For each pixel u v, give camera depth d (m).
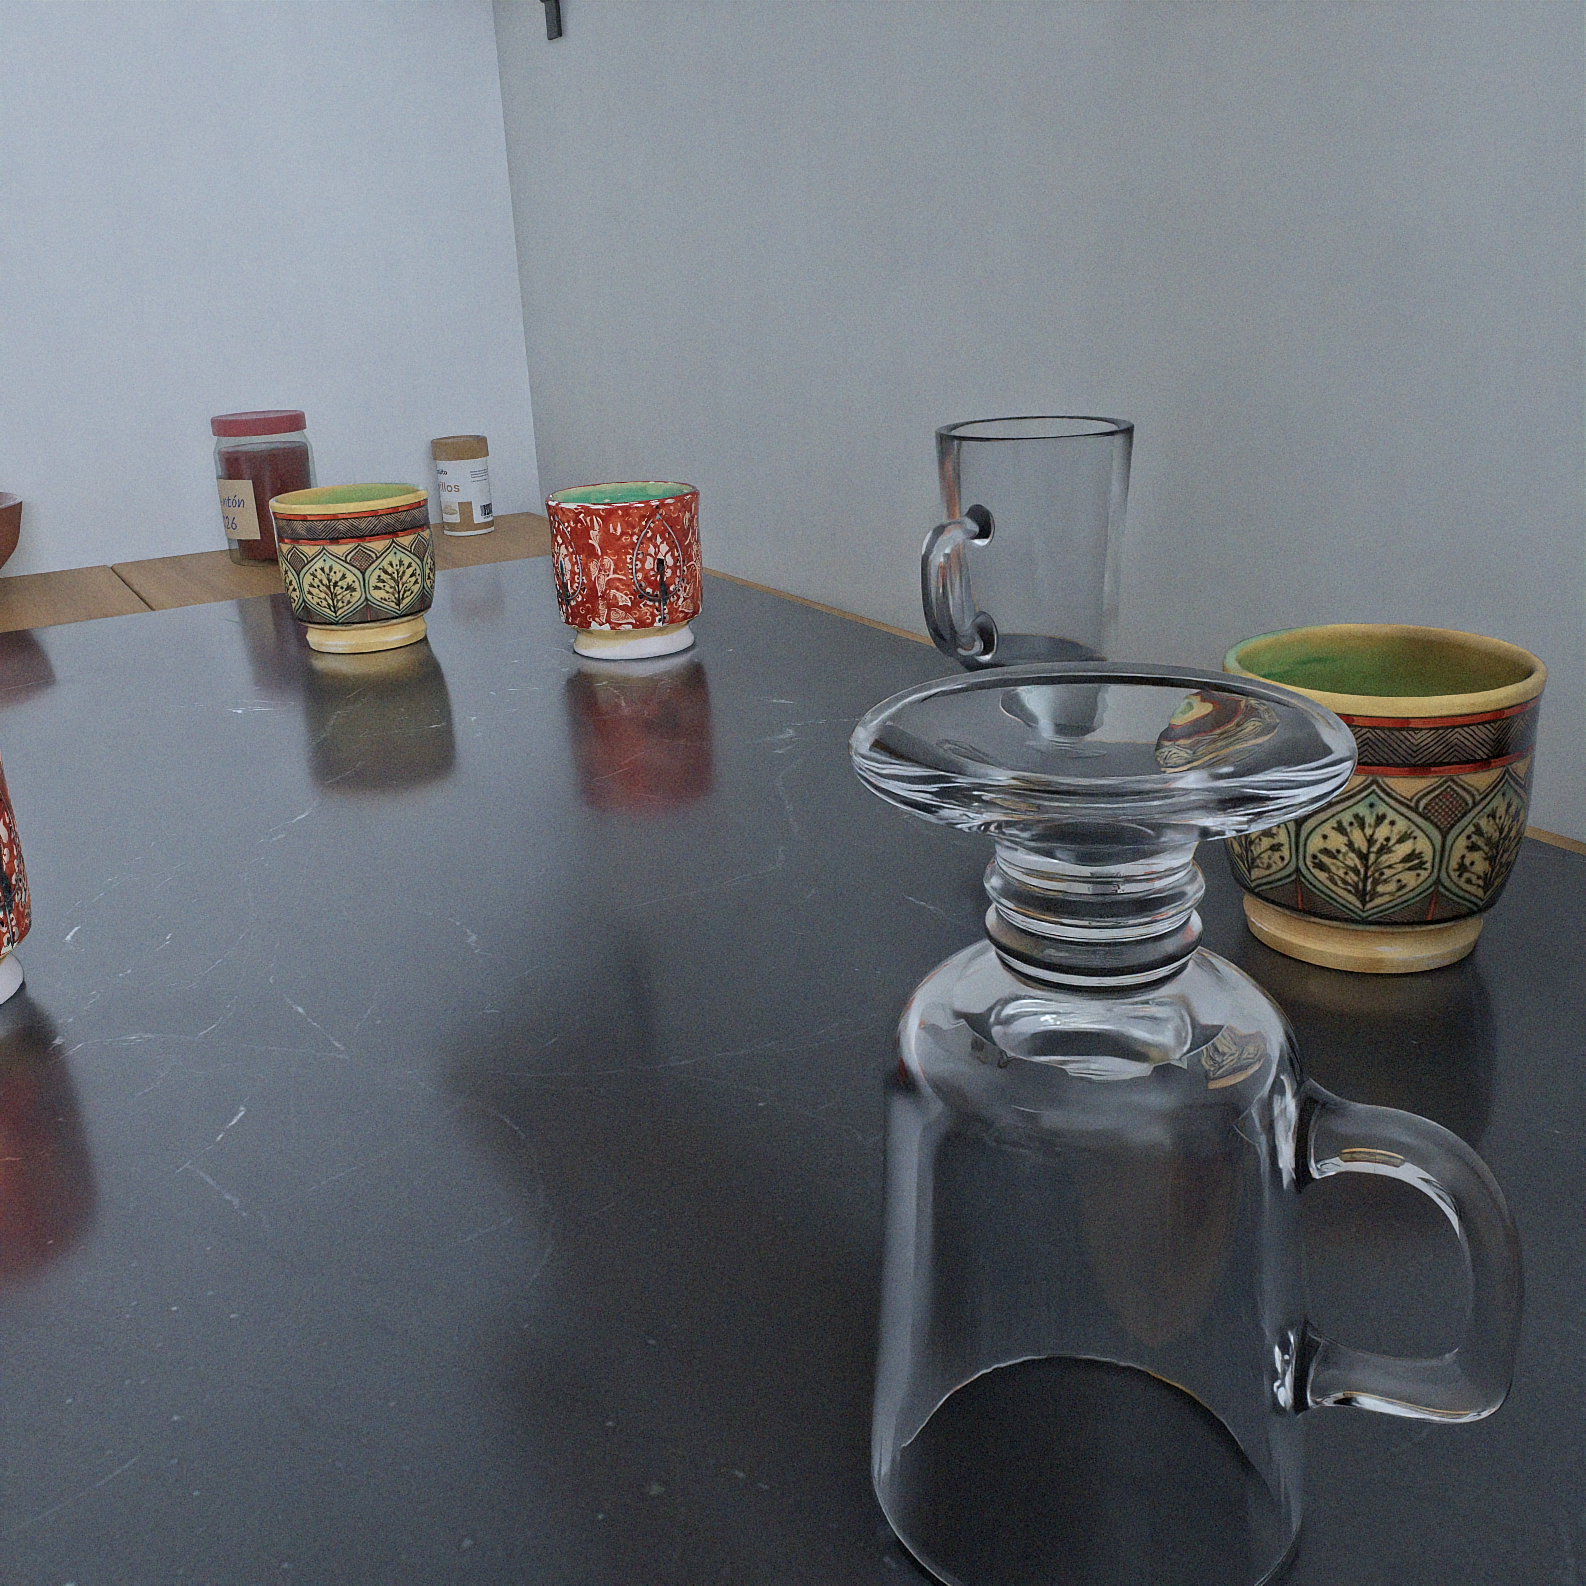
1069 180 0.748
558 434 1.369
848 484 0.974
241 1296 0.341
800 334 0.987
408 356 1.346
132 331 1.234
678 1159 0.384
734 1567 0.264
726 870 0.562
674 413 1.164
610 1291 0.336
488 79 1.319
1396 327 0.606
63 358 1.215
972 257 0.823
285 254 1.275
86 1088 0.432
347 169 1.282
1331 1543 0.263
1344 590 0.654
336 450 1.336
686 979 0.479
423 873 0.573
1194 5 0.661
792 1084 0.416
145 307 1.234
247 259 1.262
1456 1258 0.334
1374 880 0.442
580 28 1.171
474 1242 0.355
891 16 0.842
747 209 1.013
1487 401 0.579
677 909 0.531
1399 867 0.439
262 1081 0.431
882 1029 0.443
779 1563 0.265
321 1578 0.266
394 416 1.353
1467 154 0.566
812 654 0.856
